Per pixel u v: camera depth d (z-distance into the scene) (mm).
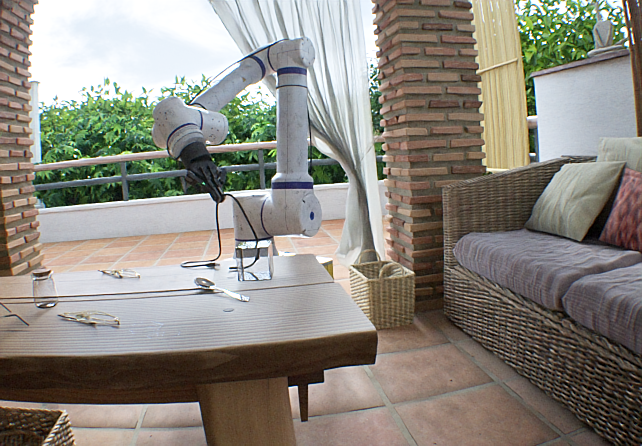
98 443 1235
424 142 2290
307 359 716
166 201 5705
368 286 2145
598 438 1067
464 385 1546
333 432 1332
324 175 6731
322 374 1010
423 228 2333
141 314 853
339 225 5530
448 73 2290
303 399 1037
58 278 1146
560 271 1332
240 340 714
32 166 2368
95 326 781
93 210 5583
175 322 806
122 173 5686
